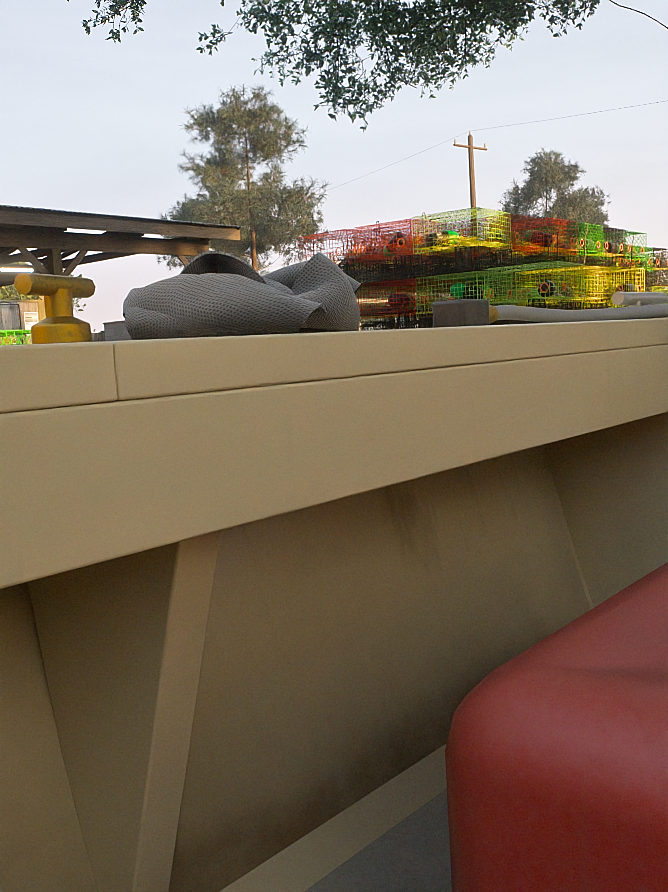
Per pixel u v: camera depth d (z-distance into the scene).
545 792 0.399
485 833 0.422
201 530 0.402
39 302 16.439
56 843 0.533
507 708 0.425
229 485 0.414
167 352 0.384
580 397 0.701
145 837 0.507
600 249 9.017
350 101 10.756
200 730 0.623
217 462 0.408
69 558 0.349
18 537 0.332
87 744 0.528
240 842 0.620
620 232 9.717
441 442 0.550
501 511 0.960
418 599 0.825
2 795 0.518
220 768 0.627
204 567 0.469
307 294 0.549
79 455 0.352
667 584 0.576
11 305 16.013
